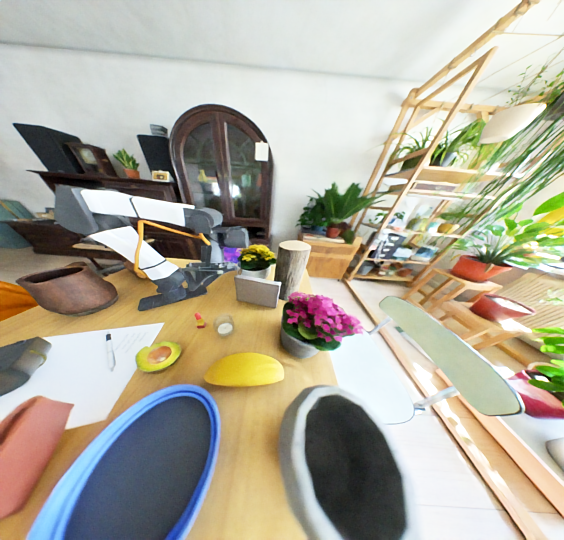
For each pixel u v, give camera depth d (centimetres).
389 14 77.2
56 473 18.3
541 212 80.8
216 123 109.1
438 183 111.2
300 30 87.9
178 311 44.6
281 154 150.2
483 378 32.4
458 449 60.5
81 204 26.4
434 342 43.6
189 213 29.5
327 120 132.8
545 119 66.3
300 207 183.8
